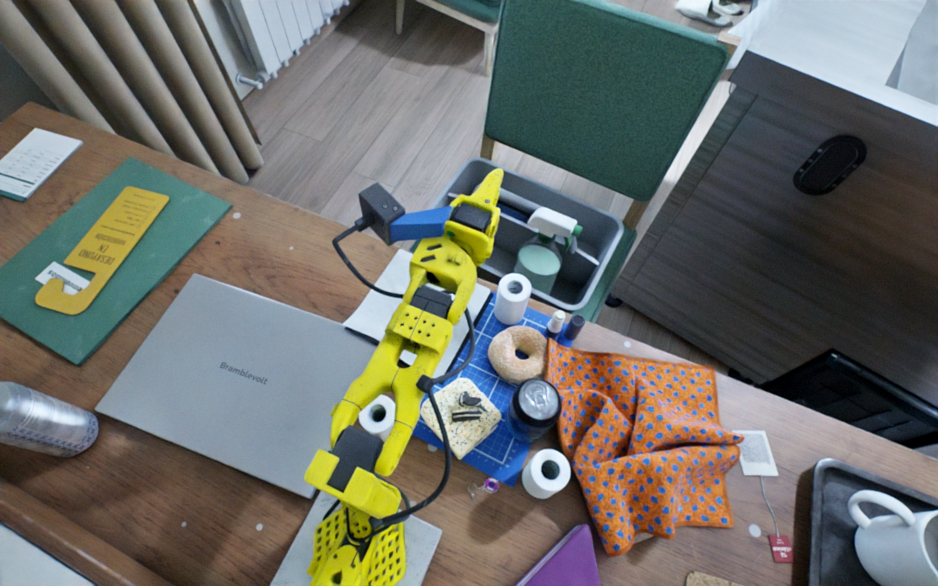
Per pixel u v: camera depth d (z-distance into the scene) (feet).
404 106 6.664
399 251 2.472
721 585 1.749
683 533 1.844
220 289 2.300
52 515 1.794
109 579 1.563
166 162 2.777
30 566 1.466
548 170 6.090
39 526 1.640
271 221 2.571
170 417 1.997
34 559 1.525
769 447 1.997
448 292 1.499
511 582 1.761
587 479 1.792
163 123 4.609
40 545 1.611
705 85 2.693
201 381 2.074
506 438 2.007
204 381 2.075
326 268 2.426
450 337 1.367
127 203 2.584
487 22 6.341
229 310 2.245
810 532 1.796
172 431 1.969
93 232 2.488
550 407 1.739
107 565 1.600
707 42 2.550
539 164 6.140
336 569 1.535
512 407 1.794
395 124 6.487
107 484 1.918
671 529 1.726
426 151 6.241
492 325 2.265
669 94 2.815
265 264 2.436
